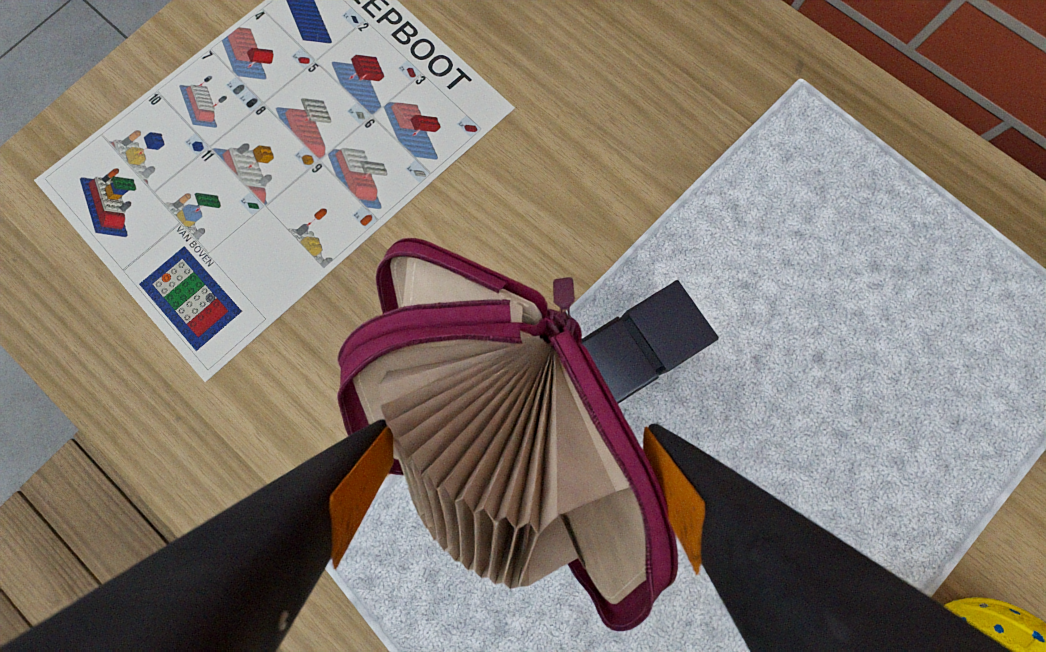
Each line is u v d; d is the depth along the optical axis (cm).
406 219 44.9
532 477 14.4
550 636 37.8
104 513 109.2
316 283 43.8
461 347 16.9
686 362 41.7
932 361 41.4
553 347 16.9
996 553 38.9
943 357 41.5
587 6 48.9
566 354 15.8
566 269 43.8
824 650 7.0
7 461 112.8
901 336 41.9
